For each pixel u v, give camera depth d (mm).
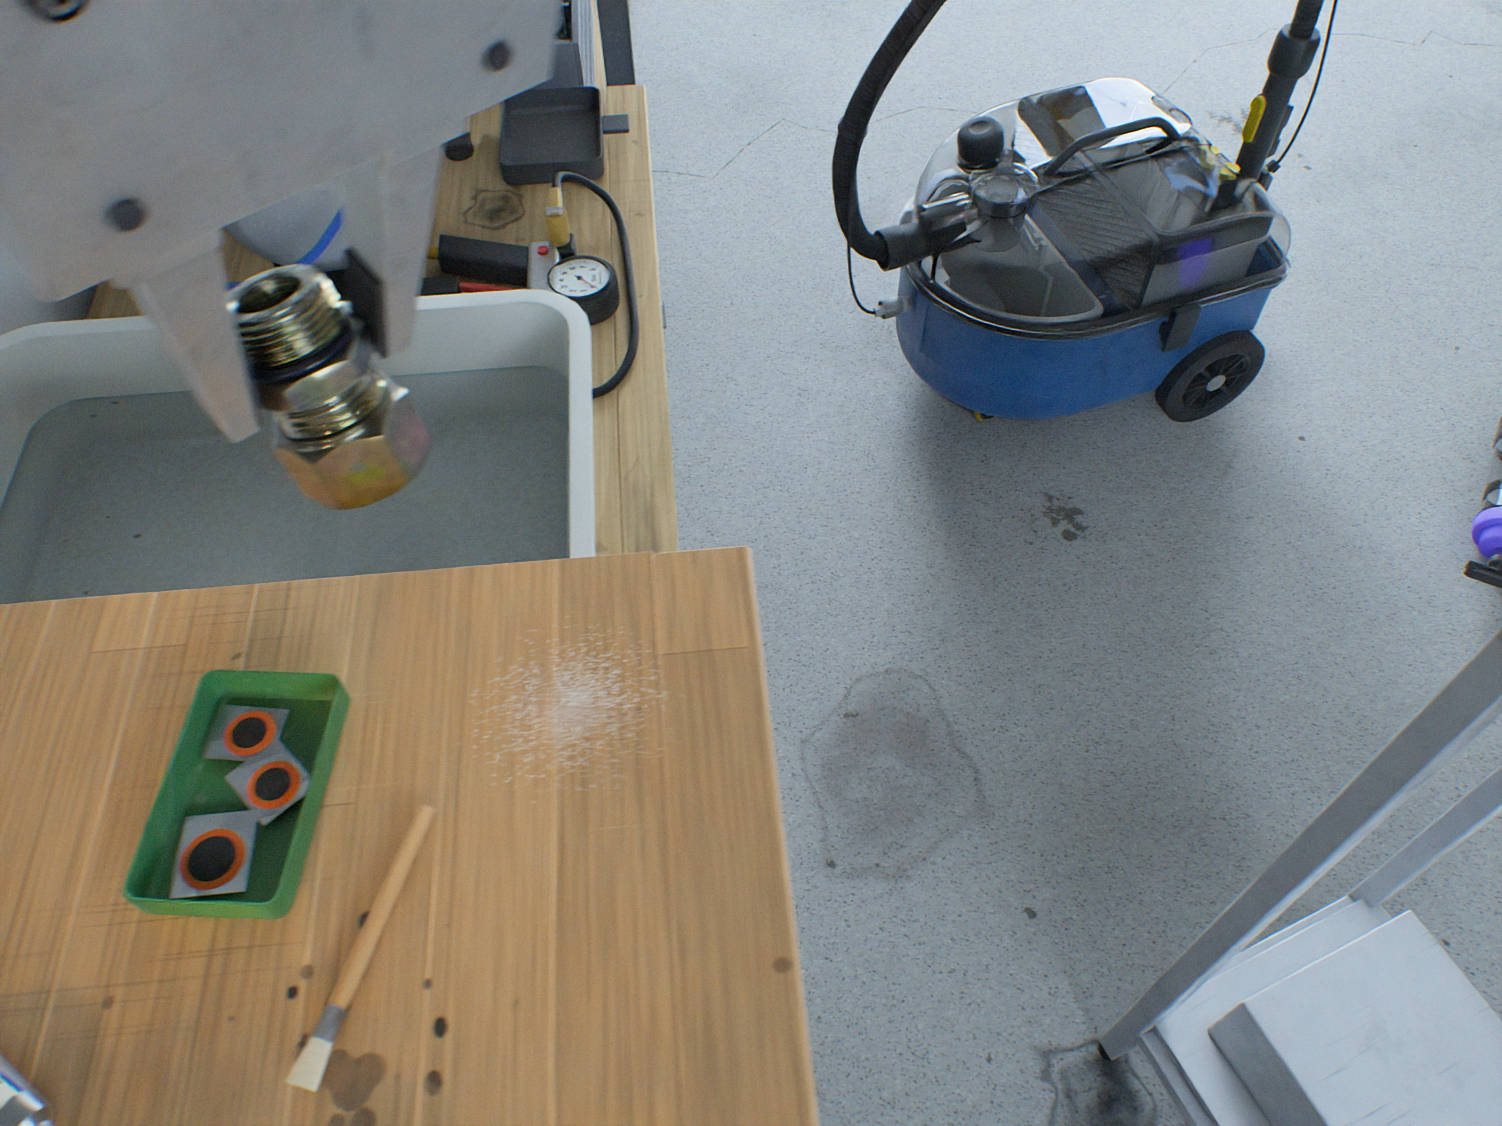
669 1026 413
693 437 1762
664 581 528
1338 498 1679
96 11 166
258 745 475
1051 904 1328
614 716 487
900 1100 1207
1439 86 2301
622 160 1250
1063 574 1604
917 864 1358
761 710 488
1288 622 1554
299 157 217
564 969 425
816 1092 1212
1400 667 1511
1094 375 1606
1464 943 1298
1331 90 2296
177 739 483
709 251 2021
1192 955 961
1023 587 1591
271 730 479
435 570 533
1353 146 2185
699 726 484
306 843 448
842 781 1422
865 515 1669
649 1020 414
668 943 431
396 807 464
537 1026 413
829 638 1545
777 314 1923
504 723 486
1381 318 1904
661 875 446
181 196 203
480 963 427
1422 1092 977
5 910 440
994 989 1273
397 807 464
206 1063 407
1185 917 1318
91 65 172
